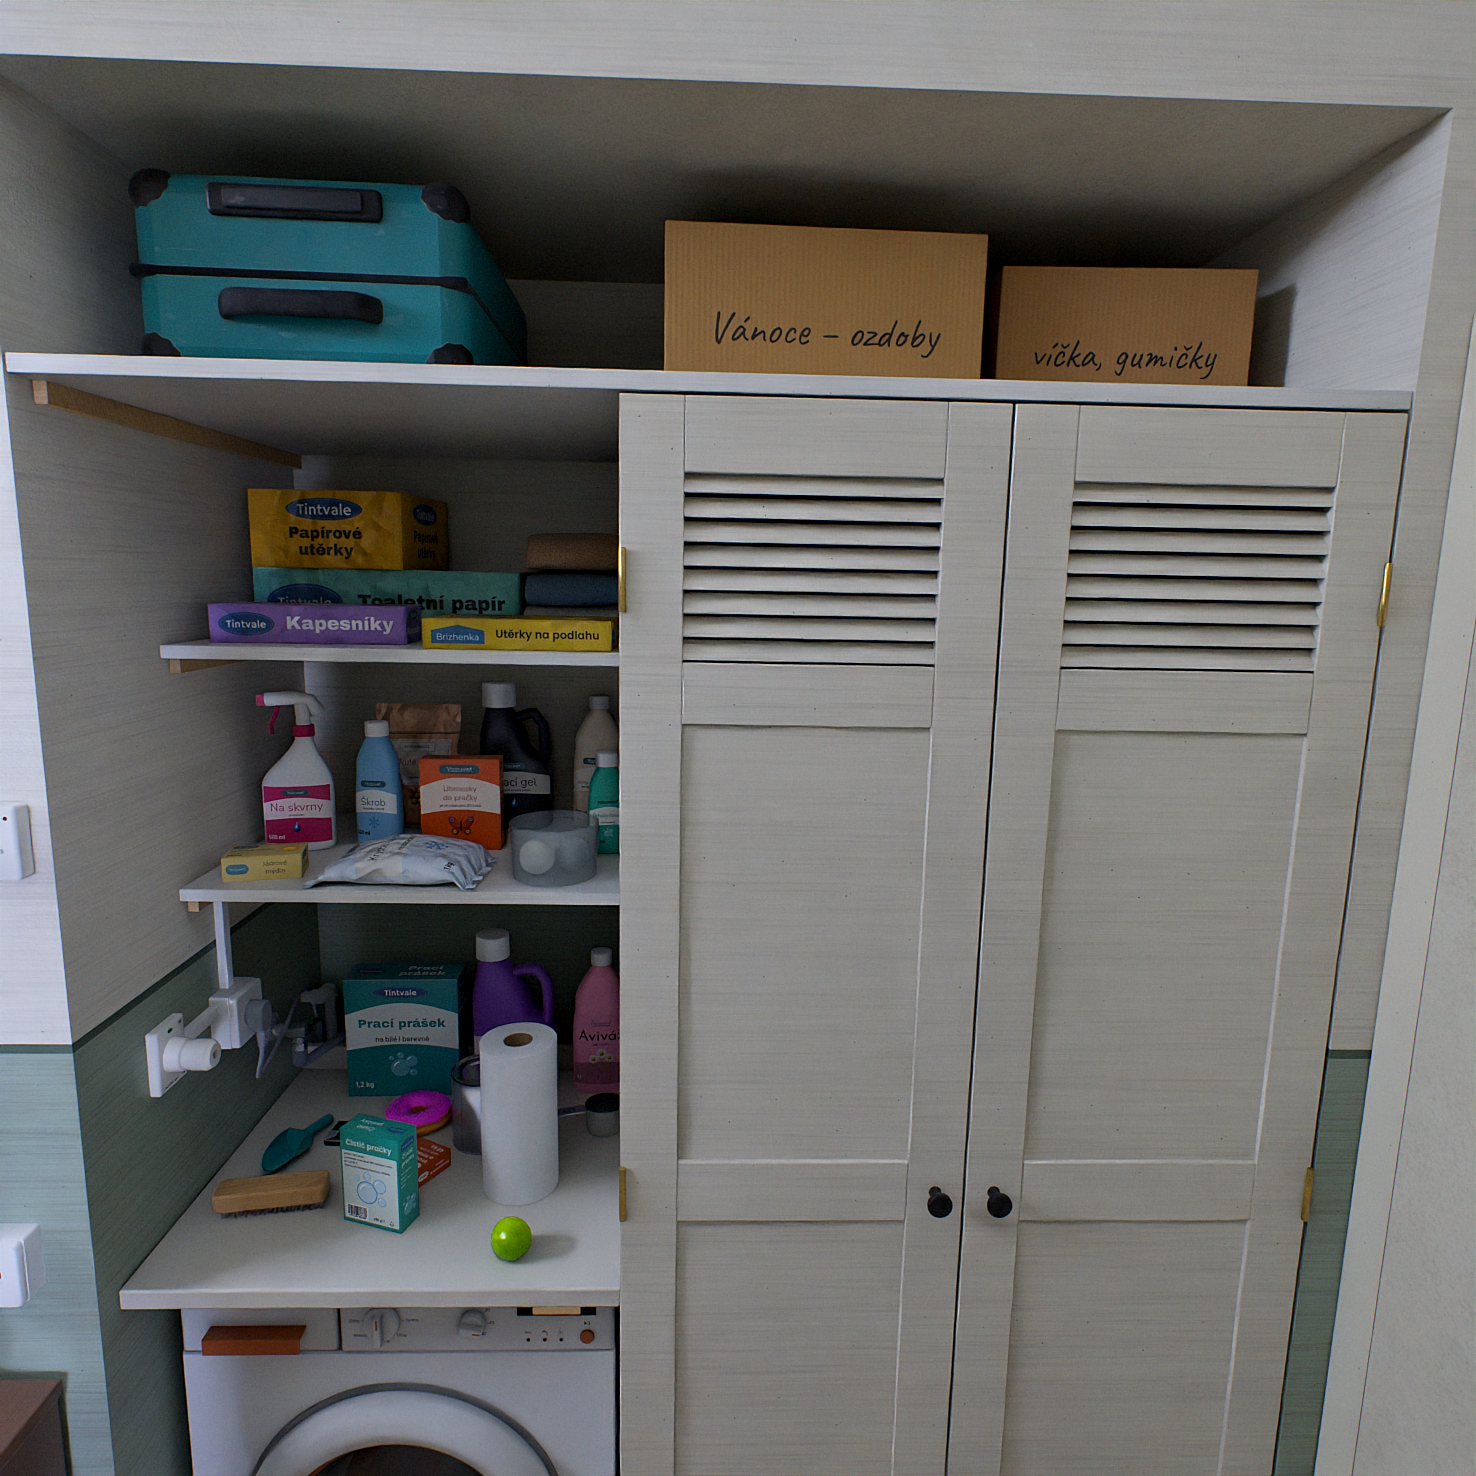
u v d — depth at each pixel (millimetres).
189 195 1068
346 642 1362
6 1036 1123
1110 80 988
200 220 1073
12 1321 1184
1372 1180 1171
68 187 1100
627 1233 1190
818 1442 1255
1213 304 1252
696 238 1173
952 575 1068
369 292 1096
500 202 1311
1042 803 1115
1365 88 997
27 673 1054
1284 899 1150
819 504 1063
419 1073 1679
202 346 1094
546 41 966
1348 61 992
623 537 1050
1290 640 1096
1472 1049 994
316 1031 1634
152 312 1087
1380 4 984
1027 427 1044
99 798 1171
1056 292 1253
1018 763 1106
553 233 1427
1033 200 1267
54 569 1085
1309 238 1242
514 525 1724
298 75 984
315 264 1088
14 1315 1182
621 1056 1151
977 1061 1166
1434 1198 1043
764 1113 1175
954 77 983
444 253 1096
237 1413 1361
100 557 1166
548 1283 1247
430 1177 1452
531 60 969
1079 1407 1258
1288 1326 1240
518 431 1353
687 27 968
